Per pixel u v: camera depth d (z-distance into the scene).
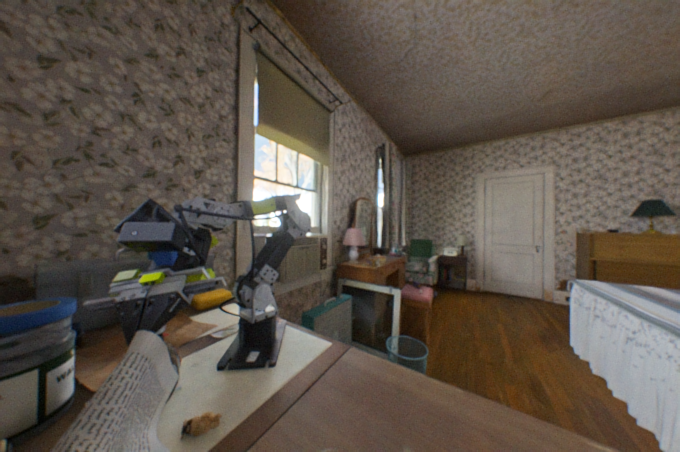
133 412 0.248
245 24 1.284
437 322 2.409
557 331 2.239
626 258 2.518
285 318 1.589
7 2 0.624
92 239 0.770
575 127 3.061
